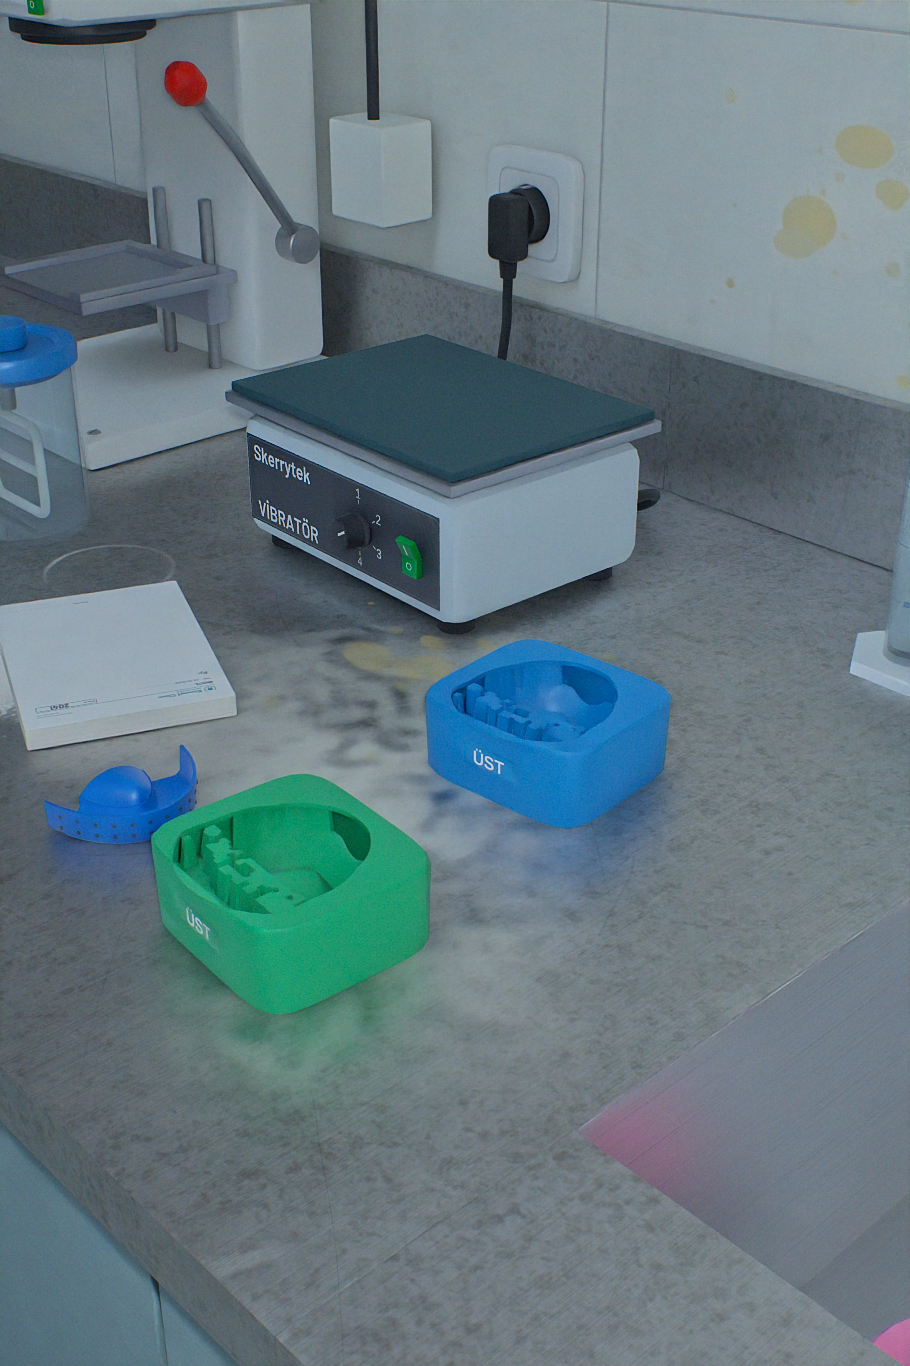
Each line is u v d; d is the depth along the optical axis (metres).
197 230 1.270
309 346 1.299
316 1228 0.547
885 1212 0.819
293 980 0.634
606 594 0.980
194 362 1.306
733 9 0.984
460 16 1.147
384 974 0.664
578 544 0.955
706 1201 0.678
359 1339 0.507
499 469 0.887
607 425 0.932
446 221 1.223
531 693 0.822
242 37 1.164
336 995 0.653
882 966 0.716
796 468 1.036
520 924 0.694
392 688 0.877
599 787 0.755
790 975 0.664
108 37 1.124
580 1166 0.571
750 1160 0.693
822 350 1.015
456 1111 0.595
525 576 0.935
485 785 0.775
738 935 0.687
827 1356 0.502
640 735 0.768
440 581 0.907
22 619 0.921
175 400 1.224
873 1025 0.731
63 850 0.742
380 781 0.794
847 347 1.001
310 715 0.851
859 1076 0.740
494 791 0.773
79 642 0.896
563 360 1.155
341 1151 0.578
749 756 0.815
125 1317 0.651
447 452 0.893
